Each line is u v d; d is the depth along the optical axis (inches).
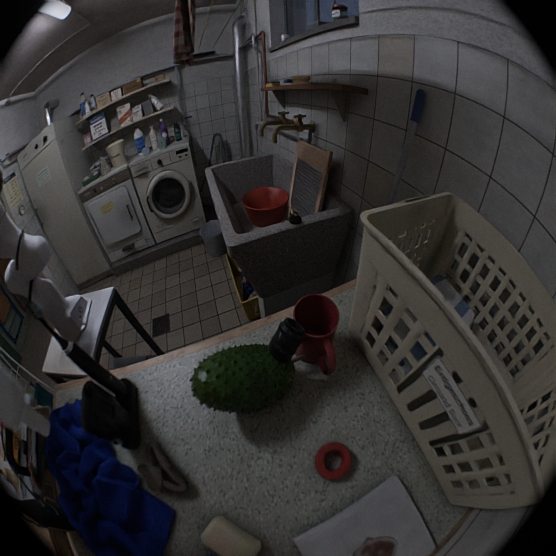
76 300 22.27
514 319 8.91
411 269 7.67
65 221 49.75
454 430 6.21
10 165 19.72
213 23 47.29
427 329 7.76
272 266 33.84
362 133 25.54
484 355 4.58
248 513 7.99
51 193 40.70
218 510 7.99
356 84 22.17
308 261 36.95
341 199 35.39
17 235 9.93
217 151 86.02
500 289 10.39
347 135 28.69
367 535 5.71
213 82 65.42
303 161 39.38
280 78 40.43
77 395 11.59
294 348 11.48
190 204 74.44
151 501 7.42
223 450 10.81
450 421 6.55
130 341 53.62
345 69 22.45
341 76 23.91
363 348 14.56
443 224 15.40
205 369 10.17
